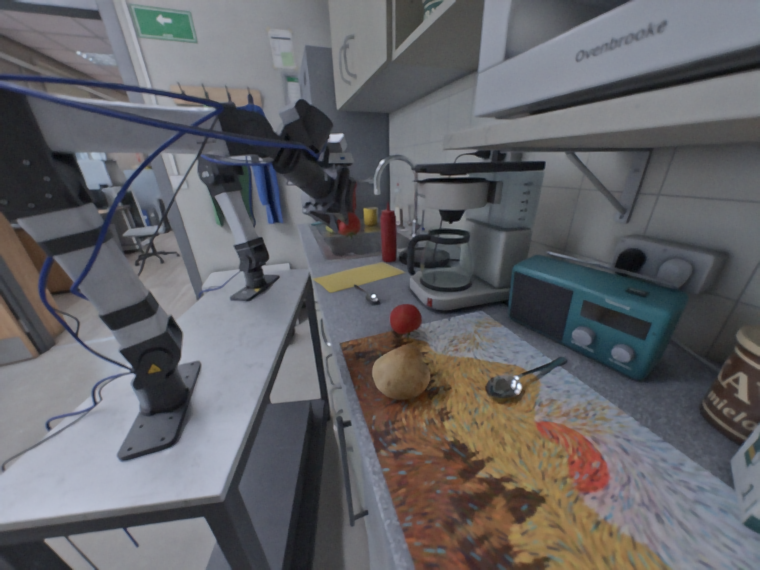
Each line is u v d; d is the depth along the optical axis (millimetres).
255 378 526
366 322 590
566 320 472
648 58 183
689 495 271
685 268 433
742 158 396
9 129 265
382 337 533
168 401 445
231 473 369
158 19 1551
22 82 3448
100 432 423
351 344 514
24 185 282
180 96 323
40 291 379
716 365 445
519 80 280
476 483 286
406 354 390
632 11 187
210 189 784
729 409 324
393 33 755
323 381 1288
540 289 493
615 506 264
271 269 2187
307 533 850
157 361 407
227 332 676
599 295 414
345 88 1239
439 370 444
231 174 775
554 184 680
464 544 240
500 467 301
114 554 923
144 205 5538
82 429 428
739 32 147
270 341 637
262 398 497
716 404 339
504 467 300
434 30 612
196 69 1686
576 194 632
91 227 334
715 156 420
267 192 2070
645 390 400
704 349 466
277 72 1827
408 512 263
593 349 450
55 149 297
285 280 980
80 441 409
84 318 2423
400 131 1469
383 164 1099
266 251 881
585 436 332
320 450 1113
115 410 461
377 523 490
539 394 394
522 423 351
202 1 1586
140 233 3596
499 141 307
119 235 4200
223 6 1624
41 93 240
